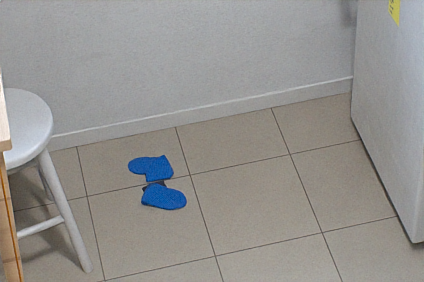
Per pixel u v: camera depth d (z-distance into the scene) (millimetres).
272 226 3343
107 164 3553
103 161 3563
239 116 3698
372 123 3396
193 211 3396
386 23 3124
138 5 3367
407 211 3208
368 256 3248
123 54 3460
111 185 3485
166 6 3394
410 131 3074
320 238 3303
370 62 3320
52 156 3587
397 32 3048
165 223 3364
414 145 3061
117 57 3461
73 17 3335
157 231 3342
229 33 3513
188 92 3612
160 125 3650
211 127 3663
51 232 3351
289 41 3591
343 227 3332
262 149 3582
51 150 3599
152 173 3496
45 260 3272
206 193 3449
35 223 3379
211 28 3485
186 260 3257
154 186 3439
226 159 3554
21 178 3519
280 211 3385
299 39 3596
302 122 3668
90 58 3438
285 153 3566
